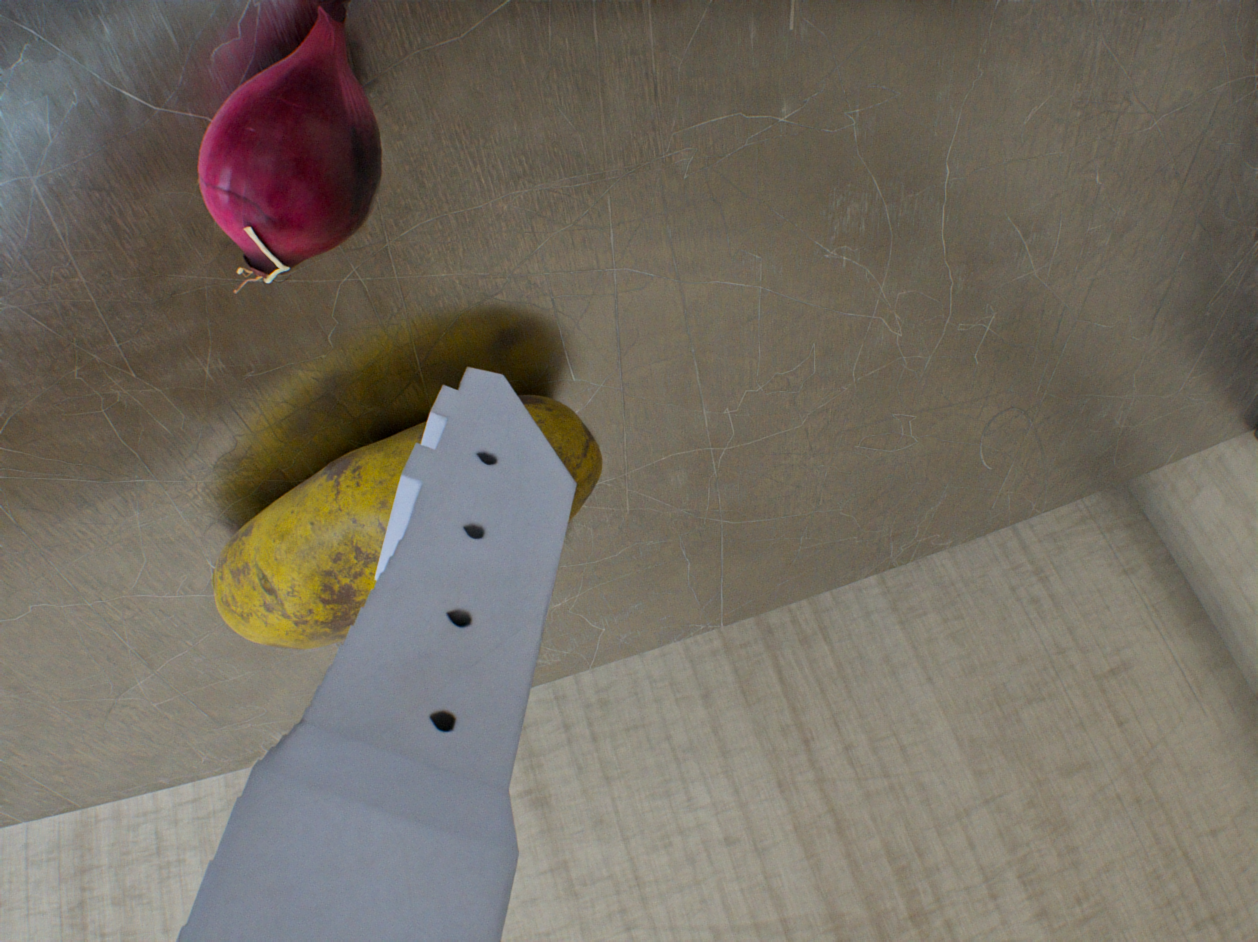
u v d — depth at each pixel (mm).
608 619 305
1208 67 177
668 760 453
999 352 247
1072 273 227
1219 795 400
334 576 184
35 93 112
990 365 251
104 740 274
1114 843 397
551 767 457
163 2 110
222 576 194
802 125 165
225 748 303
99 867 438
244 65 123
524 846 433
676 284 190
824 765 442
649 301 192
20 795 291
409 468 83
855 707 458
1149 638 456
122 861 440
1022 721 441
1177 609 463
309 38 114
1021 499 332
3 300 138
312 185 114
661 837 430
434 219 158
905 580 496
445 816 53
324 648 266
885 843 415
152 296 150
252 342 167
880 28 151
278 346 170
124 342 156
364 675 66
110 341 154
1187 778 408
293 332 168
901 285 211
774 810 432
